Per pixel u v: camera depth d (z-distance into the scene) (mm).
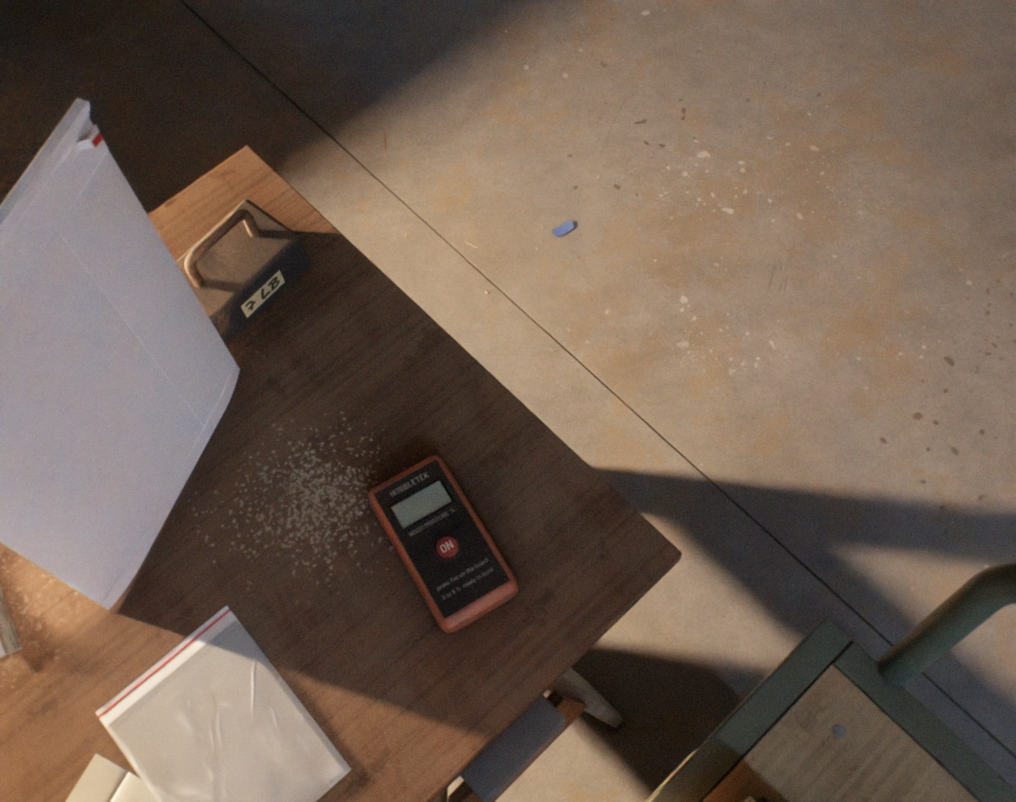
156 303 750
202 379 852
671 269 1824
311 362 928
